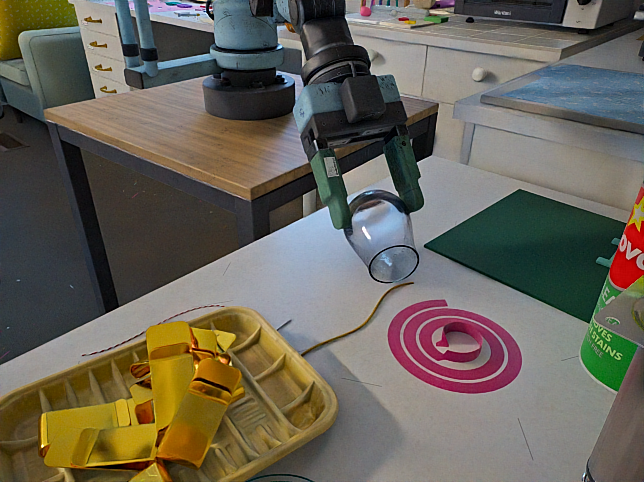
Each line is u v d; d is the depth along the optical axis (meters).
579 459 0.312
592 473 0.276
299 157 0.690
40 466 0.299
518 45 1.162
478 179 0.675
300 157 0.690
